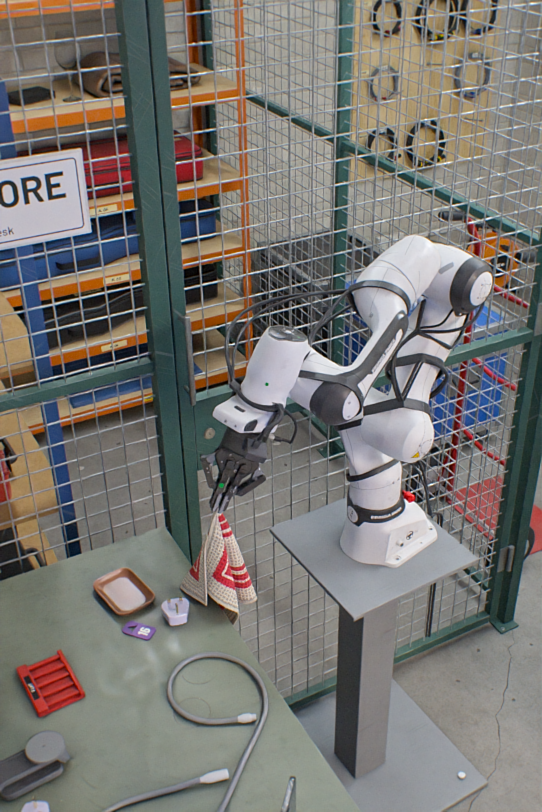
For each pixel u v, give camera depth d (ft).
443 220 8.950
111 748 5.054
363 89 13.950
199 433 6.638
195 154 11.744
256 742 5.082
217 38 12.556
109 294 12.437
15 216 5.246
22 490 6.944
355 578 6.741
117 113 10.859
